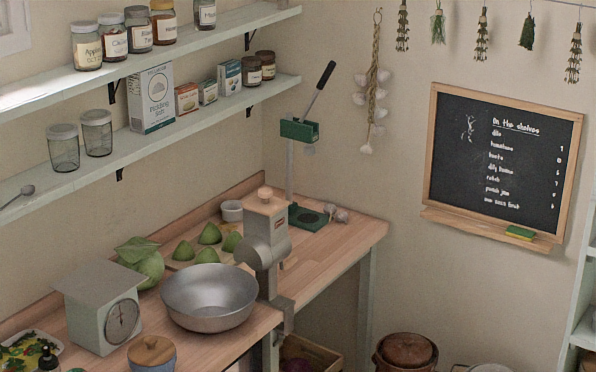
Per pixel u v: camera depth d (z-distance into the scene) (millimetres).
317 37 2896
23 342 2329
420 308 3073
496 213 2723
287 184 2984
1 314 2324
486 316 2913
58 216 2421
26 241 2339
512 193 2661
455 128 2697
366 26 2765
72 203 2456
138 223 2735
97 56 2214
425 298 3043
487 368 2759
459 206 2798
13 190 2150
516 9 2439
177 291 2486
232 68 2785
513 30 2470
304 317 3447
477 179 2719
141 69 2286
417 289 3049
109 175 2561
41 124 2277
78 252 2530
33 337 2350
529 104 2506
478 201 2747
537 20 2414
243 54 2981
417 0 2620
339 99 2939
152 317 2457
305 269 2706
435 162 2790
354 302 3254
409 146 2842
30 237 2348
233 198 3132
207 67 2829
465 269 2893
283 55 3011
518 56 2492
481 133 2648
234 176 3131
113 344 2280
